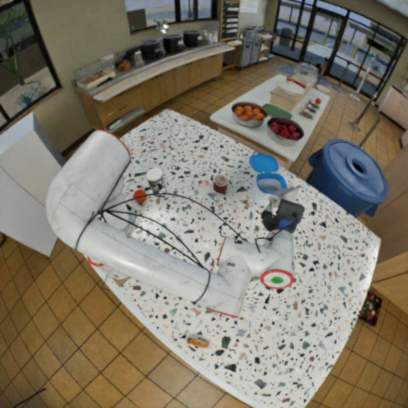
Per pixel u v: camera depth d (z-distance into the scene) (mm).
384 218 1524
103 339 1316
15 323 1249
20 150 1034
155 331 690
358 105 3594
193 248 880
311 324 679
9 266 1575
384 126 3205
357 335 1240
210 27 2943
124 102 2252
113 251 308
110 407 969
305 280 787
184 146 1225
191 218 959
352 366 1079
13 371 943
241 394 540
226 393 1099
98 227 313
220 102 3086
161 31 2182
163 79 2503
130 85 1881
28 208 1337
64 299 1471
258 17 3672
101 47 1836
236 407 1019
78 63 1756
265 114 1310
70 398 948
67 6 1072
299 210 447
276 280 393
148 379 1158
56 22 1136
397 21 1548
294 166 2311
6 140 1001
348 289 743
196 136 1278
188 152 1196
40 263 1637
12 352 1063
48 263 1645
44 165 1283
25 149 1064
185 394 1097
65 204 284
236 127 1302
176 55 2326
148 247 347
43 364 1085
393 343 1091
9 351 1059
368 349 1135
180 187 1056
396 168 1628
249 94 1590
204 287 351
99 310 1451
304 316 701
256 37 3517
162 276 329
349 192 1087
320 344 624
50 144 1404
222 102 3087
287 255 404
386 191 1085
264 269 398
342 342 611
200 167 1130
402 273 1090
